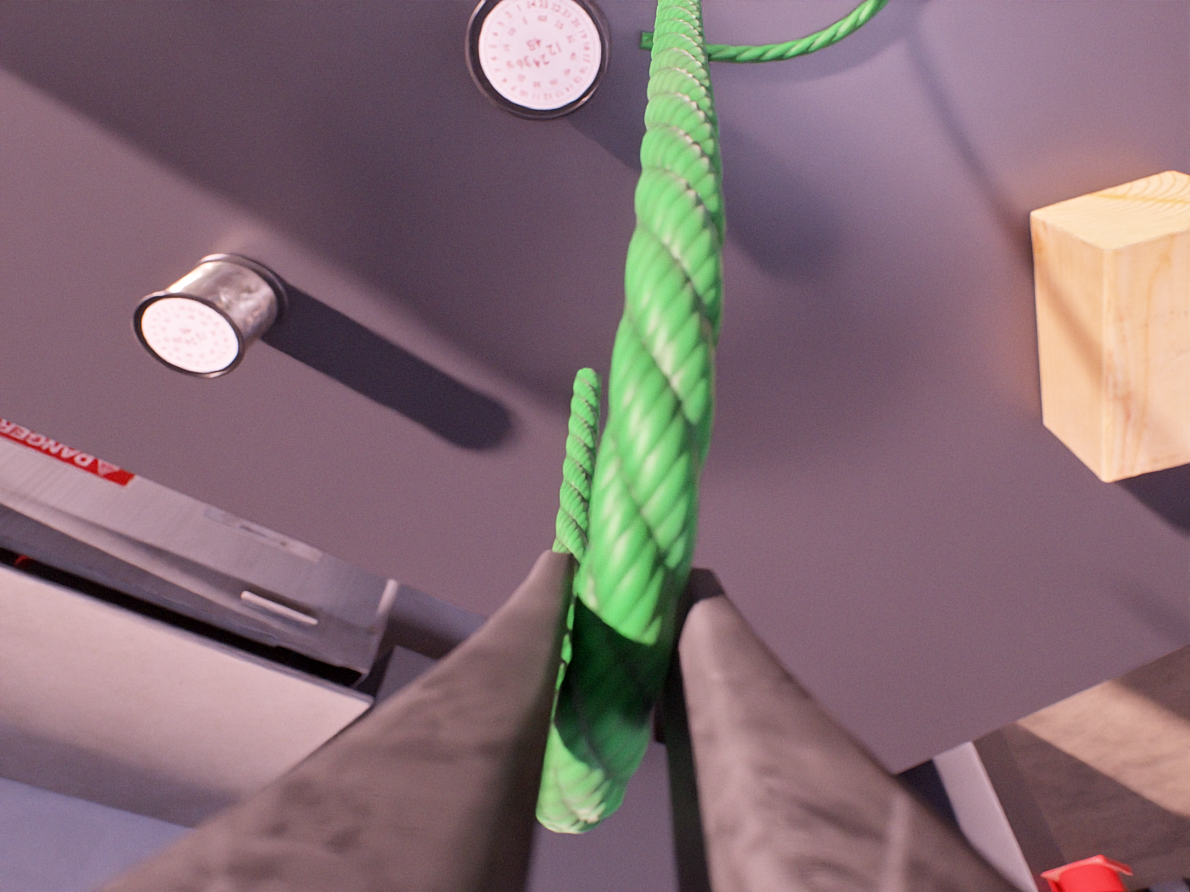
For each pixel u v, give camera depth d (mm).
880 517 658
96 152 458
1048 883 1662
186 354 469
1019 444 600
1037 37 406
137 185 472
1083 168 453
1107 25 401
